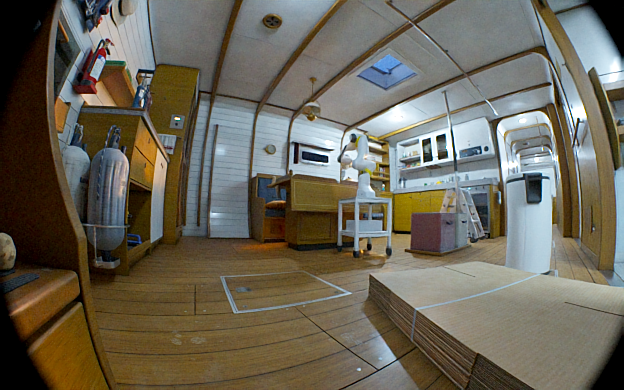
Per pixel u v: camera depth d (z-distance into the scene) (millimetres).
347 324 624
